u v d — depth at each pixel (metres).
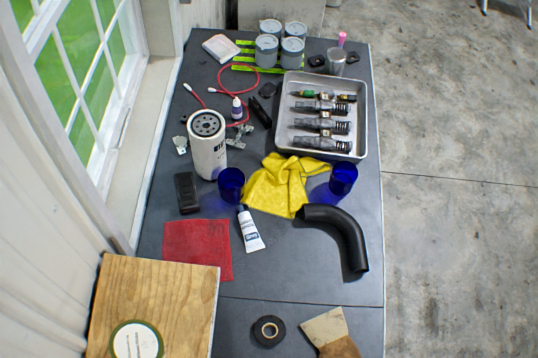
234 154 1.484
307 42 1.773
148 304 0.954
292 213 1.359
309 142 1.477
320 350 1.155
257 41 1.598
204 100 1.596
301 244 1.333
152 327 0.850
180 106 1.578
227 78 1.654
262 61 1.639
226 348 1.166
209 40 1.730
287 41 1.612
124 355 0.817
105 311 0.938
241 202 1.388
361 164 1.485
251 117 1.564
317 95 1.608
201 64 1.687
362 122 1.555
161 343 0.835
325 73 1.656
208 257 1.296
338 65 1.593
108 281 0.975
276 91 1.630
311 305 1.238
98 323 0.922
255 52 1.639
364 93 1.597
